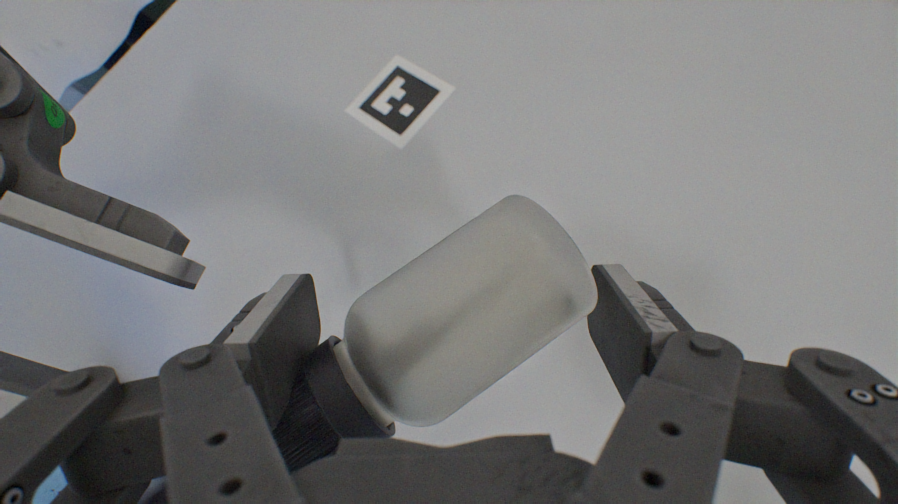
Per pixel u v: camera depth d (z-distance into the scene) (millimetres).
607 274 114
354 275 401
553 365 343
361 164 440
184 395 75
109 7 557
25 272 479
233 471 53
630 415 59
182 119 510
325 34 510
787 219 345
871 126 356
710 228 354
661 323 92
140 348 419
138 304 437
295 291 113
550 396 336
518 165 406
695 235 354
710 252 348
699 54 408
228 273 428
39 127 105
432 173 421
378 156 439
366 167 438
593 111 409
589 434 322
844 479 77
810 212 343
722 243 348
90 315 443
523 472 59
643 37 425
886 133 352
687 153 378
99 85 558
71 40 534
